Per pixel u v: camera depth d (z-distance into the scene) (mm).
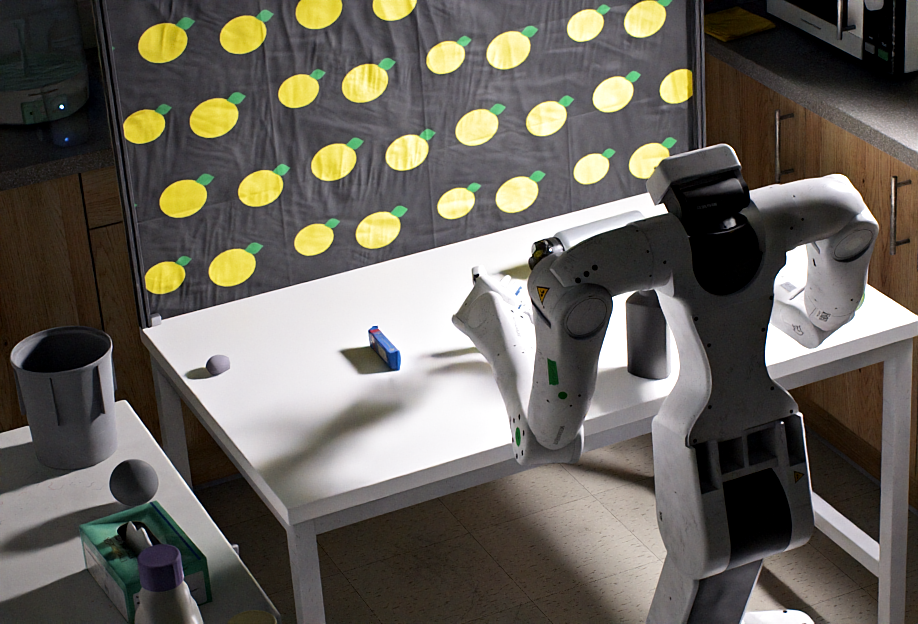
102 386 3272
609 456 5140
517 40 4335
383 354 4001
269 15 4087
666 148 4587
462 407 3849
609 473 5072
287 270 4309
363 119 4255
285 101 4168
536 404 3285
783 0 4947
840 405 4887
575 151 4492
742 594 3561
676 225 3222
